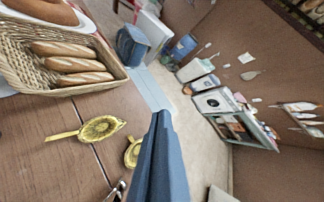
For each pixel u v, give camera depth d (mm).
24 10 225
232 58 1547
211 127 1853
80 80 199
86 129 180
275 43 1166
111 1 2204
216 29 1559
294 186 990
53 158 147
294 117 1181
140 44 547
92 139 175
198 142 1335
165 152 56
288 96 1251
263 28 1191
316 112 1134
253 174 1238
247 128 1706
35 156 138
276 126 1460
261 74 1364
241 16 1293
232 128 1585
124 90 304
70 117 186
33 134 147
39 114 163
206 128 1706
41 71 195
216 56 1713
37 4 224
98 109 225
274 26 1124
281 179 1084
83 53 245
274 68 1250
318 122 1087
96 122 202
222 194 851
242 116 1345
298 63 1098
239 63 1504
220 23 1491
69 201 135
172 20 2097
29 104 162
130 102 293
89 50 260
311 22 998
